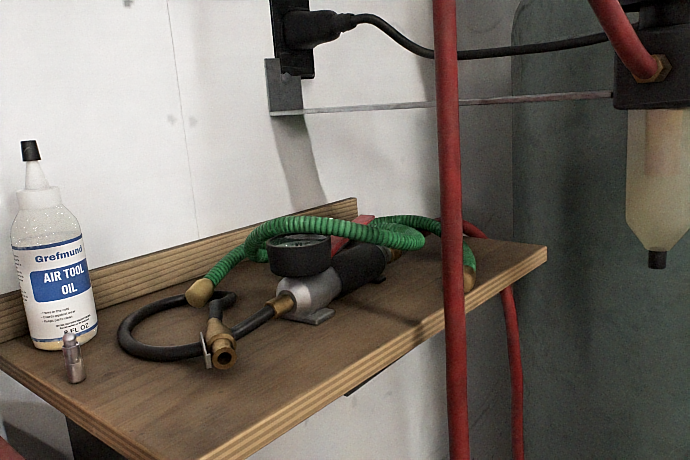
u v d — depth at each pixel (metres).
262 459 0.766
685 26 0.411
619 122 0.669
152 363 0.435
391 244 0.502
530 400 0.894
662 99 0.429
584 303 0.751
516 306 0.926
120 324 0.492
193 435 0.335
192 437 0.333
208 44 0.644
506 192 1.253
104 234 0.572
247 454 0.340
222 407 0.364
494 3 1.135
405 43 0.673
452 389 0.442
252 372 0.408
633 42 0.389
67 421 0.556
